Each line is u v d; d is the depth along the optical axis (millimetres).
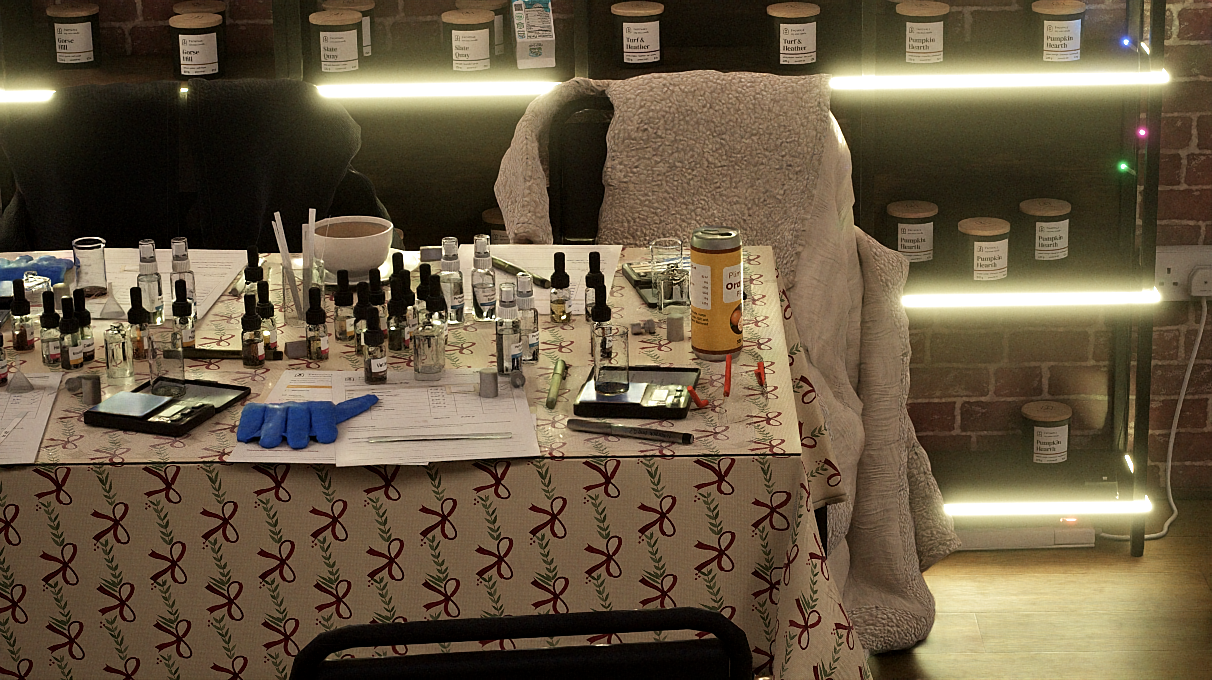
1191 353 4818
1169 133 4703
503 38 4573
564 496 3013
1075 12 4427
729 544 3037
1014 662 4273
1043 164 4698
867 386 4260
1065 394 4843
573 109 4193
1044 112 4672
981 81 4409
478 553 3034
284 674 3081
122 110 4221
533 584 3045
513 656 2417
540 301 3507
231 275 3637
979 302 4517
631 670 2424
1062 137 4684
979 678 4222
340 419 3097
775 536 3039
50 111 4217
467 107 4682
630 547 3030
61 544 3037
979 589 4536
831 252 4146
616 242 4187
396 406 3148
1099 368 4828
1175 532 4747
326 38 4461
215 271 3655
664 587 3048
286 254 3446
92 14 4571
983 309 4799
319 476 3010
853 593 4321
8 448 3045
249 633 3066
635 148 4154
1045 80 4408
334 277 3606
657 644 2431
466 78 4461
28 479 3015
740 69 4483
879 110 4675
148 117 4226
